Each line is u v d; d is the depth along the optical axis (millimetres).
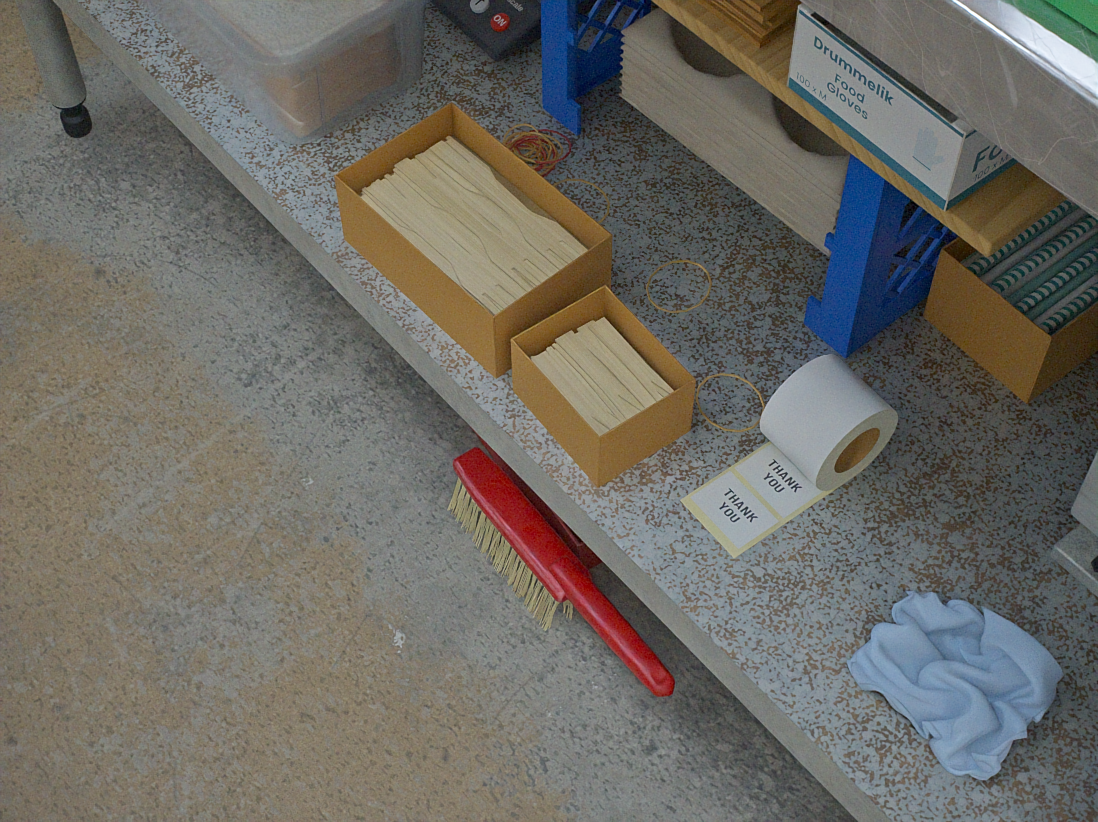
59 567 1458
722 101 1217
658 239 1281
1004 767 1037
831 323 1203
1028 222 955
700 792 1336
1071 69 517
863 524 1137
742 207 1299
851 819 1322
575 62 1333
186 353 1588
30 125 1759
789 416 1119
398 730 1368
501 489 1427
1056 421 1183
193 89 1377
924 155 941
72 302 1624
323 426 1539
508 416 1190
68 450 1527
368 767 1350
